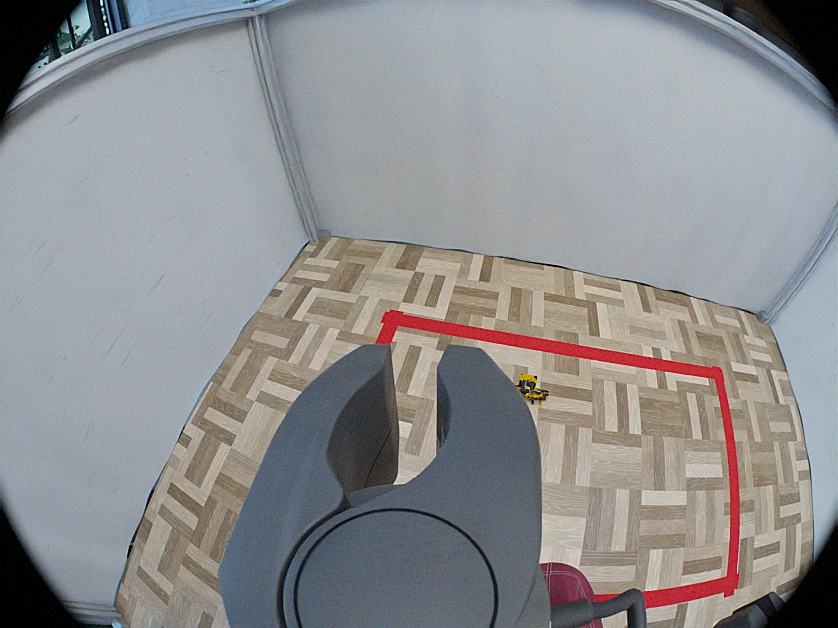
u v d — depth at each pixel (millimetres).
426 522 54
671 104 347
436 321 623
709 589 218
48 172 164
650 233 559
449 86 469
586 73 376
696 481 353
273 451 68
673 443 408
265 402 520
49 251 198
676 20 228
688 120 353
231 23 346
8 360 140
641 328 576
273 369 567
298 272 752
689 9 188
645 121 392
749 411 405
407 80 475
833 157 182
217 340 561
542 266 715
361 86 503
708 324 563
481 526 52
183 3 511
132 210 323
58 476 197
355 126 576
